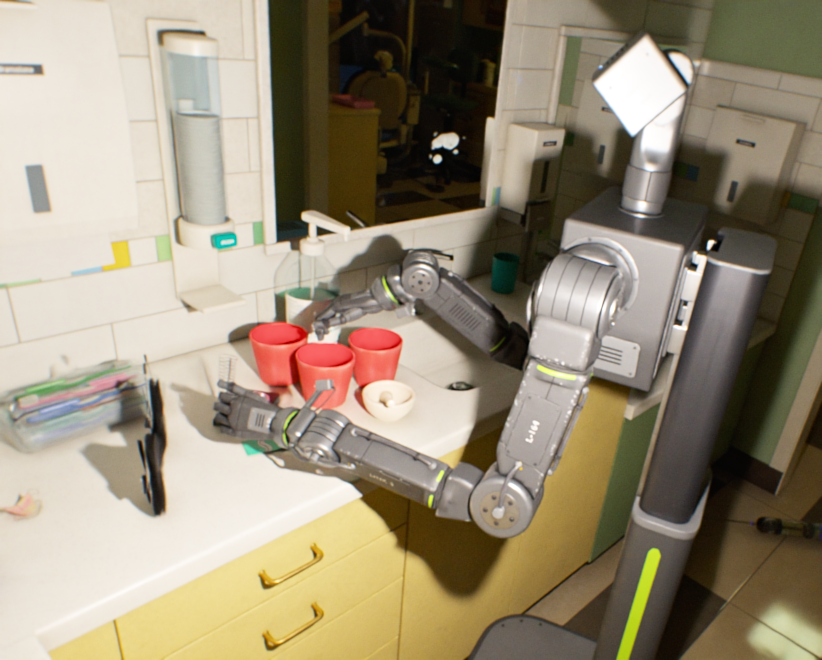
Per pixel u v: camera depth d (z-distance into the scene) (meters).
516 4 1.736
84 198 1.088
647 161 0.983
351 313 1.257
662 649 2.060
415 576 1.467
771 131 2.308
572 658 1.677
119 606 0.912
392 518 1.320
